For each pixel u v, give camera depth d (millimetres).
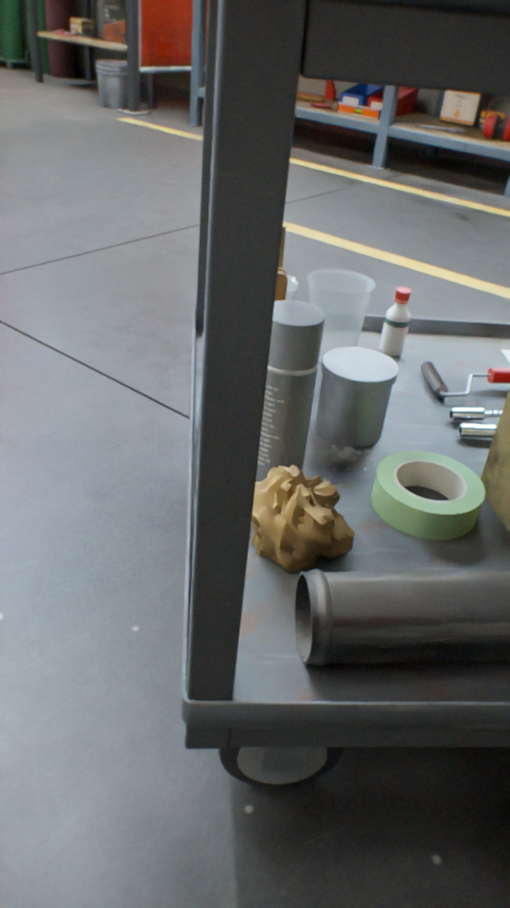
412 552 733
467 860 671
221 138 308
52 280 1822
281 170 317
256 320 357
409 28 291
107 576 945
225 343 363
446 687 591
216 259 338
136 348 1532
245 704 526
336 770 737
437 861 668
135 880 632
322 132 4124
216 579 457
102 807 684
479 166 3642
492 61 299
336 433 886
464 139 3119
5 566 945
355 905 630
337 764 743
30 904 609
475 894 647
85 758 725
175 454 1202
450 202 2921
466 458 895
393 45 294
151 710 779
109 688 798
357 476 840
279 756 658
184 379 1431
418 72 300
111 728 756
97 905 613
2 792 688
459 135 3204
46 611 885
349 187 3006
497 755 768
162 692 799
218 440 396
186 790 705
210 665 504
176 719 772
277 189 322
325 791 717
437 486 826
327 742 568
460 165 3622
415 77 301
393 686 587
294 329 679
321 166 3311
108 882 629
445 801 719
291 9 283
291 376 708
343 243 2311
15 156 2950
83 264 1941
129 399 1345
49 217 2277
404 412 982
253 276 344
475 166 3632
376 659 575
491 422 978
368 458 875
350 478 836
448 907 635
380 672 598
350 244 2308
